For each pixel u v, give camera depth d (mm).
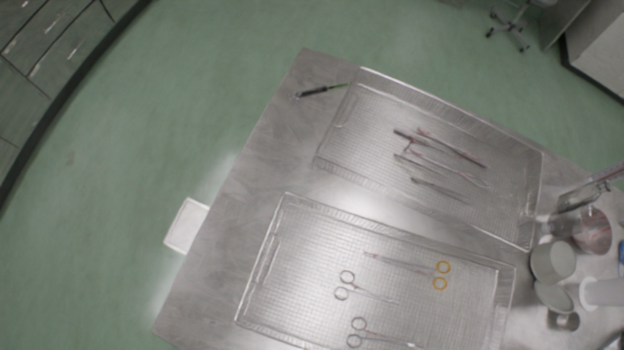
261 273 537
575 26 1744
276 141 631
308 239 564
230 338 499
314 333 506
